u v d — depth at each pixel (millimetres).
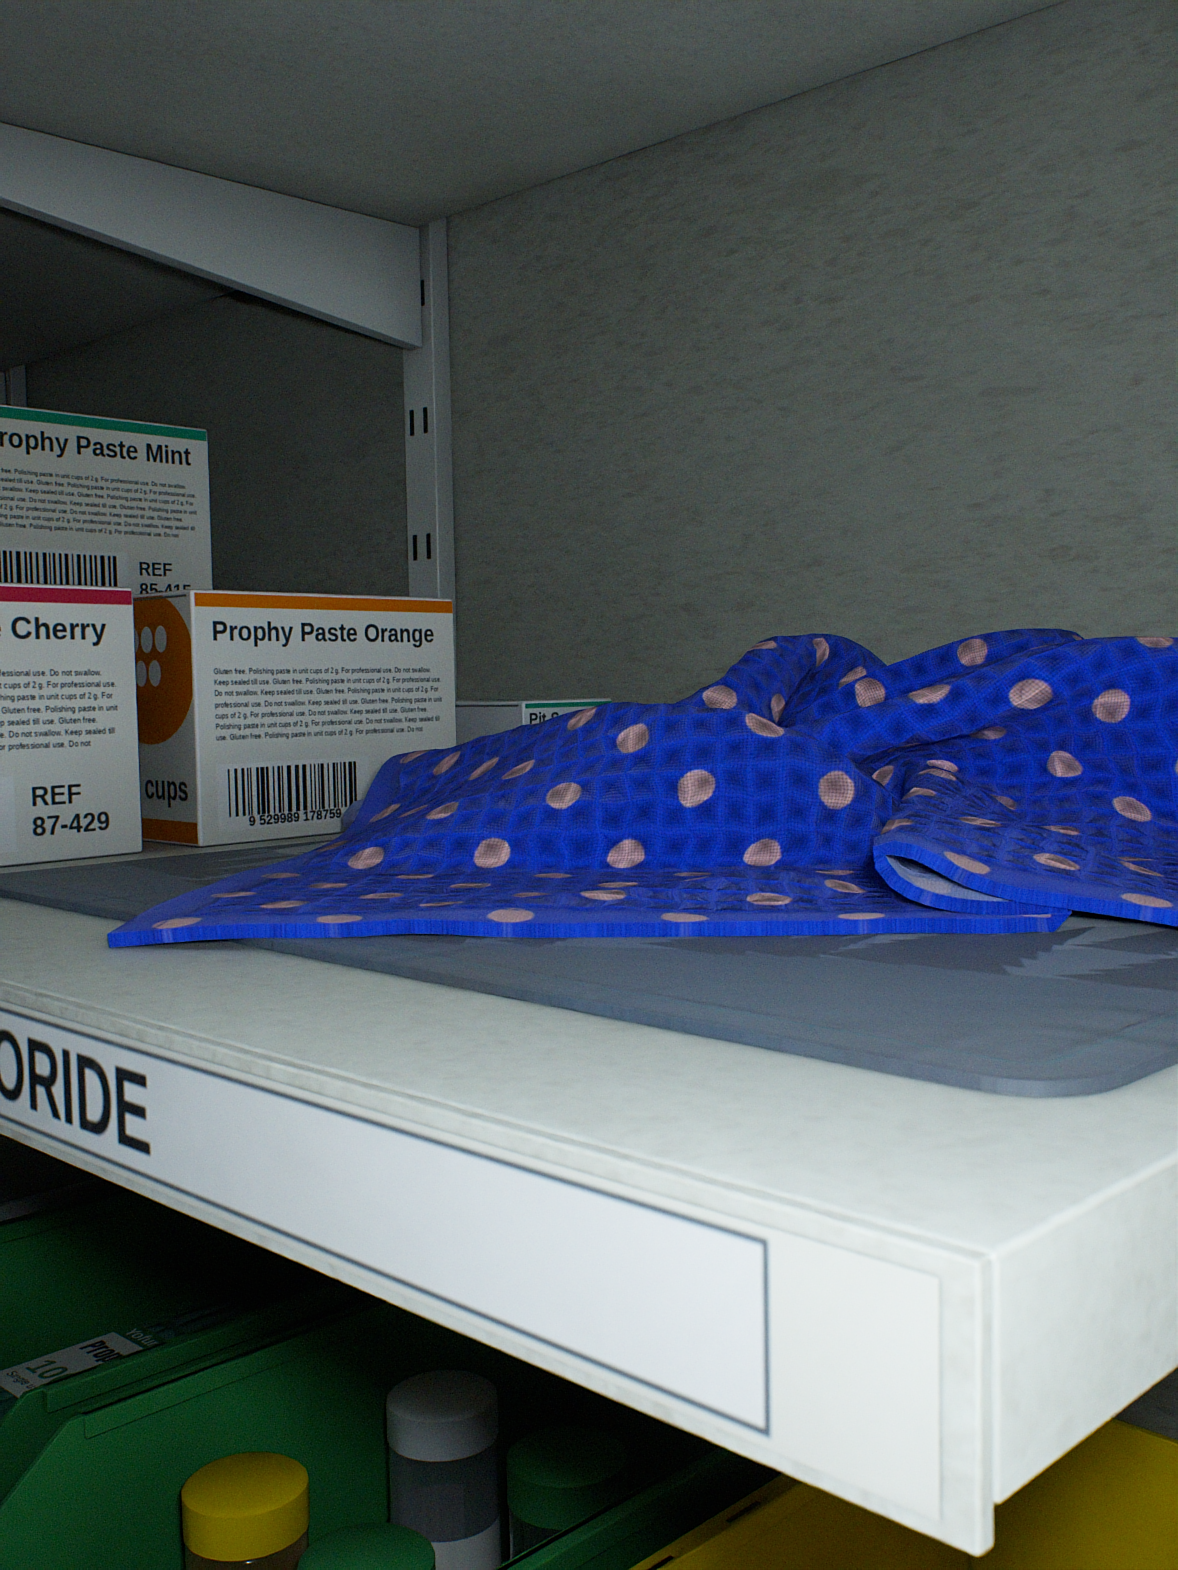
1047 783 405
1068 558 559
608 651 724
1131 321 537
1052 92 553
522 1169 179
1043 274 559
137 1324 721
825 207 624
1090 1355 154
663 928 301
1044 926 298
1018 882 300
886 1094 193
